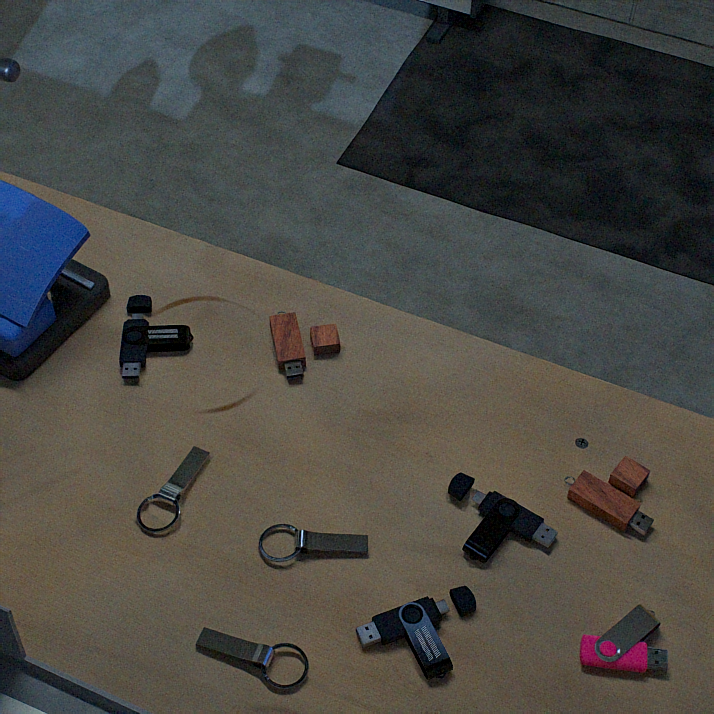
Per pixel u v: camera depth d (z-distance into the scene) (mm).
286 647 737
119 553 775
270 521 792
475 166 2326
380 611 753
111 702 705
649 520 788
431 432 838
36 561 771
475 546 771
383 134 2378
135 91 2452
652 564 777
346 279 2143
